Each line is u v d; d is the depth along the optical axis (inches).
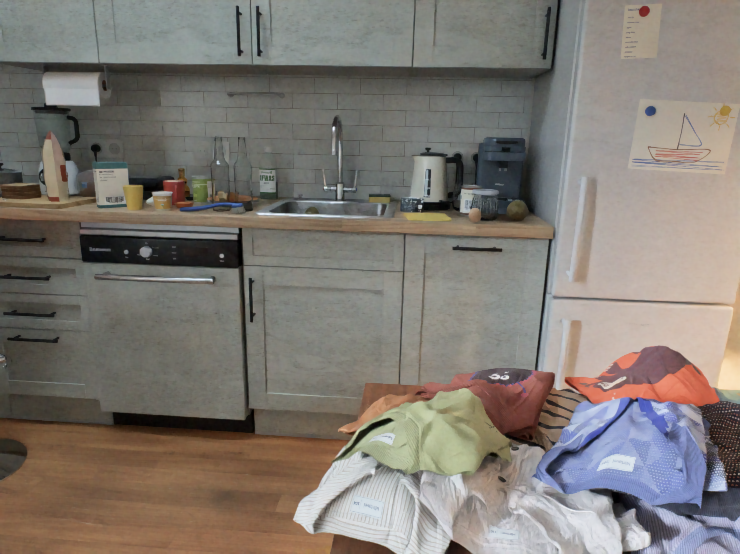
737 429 28.55
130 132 97.43
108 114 96.92
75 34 81.34
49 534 65.50
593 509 23.59
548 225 72.92
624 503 26.02
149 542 64.58
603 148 67.38
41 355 85.34
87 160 99.43
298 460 81.46
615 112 66.19
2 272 82.16
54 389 86.40
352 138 94.47
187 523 67.85
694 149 66.50
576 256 68.75
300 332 80.66
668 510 24.04
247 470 78.78
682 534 22.53
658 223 69.17
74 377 85.87
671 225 69.10
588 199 69.12
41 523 67.29
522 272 75.53
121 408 85.54
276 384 83.23
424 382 81.09
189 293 79.50
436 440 24.30
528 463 27.85
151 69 88.94
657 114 65.82
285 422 87.36
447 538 23.13
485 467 26.26
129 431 88.29
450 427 24.49
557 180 72.58
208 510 70.27
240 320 80.03
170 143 97.34
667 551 22.09
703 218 68.55
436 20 76.73
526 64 76.96
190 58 80.56
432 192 84.62
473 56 77.26
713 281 70.49
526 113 91.04
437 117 92.39
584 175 68.40
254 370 82.57
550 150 77.05
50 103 85.54
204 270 78.37
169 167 98.49
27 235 80.26
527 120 91.31
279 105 94.05
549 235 71.99
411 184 87.26
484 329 78.15
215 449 83.81
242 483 75.83
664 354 34.61
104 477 76.47
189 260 78.00
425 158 84.08
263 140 95.83
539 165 83.48
